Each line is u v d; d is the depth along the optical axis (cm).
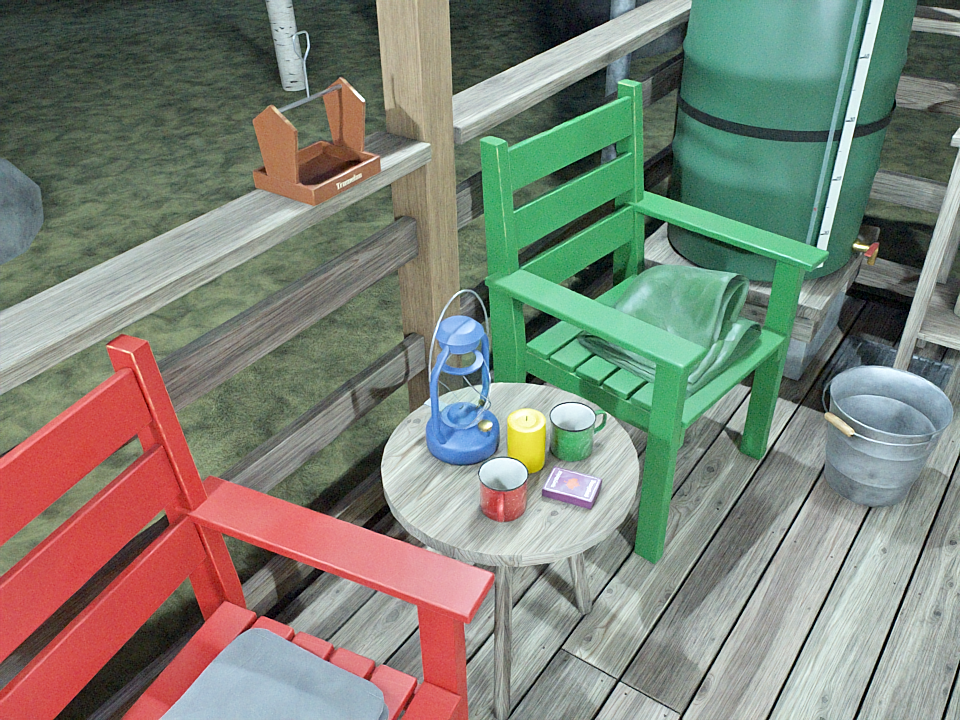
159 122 467.7
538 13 633.5
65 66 550.1
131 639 200.2
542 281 201.4
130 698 165.1
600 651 193.9
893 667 189.4
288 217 151.6
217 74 532.1
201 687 133.1
